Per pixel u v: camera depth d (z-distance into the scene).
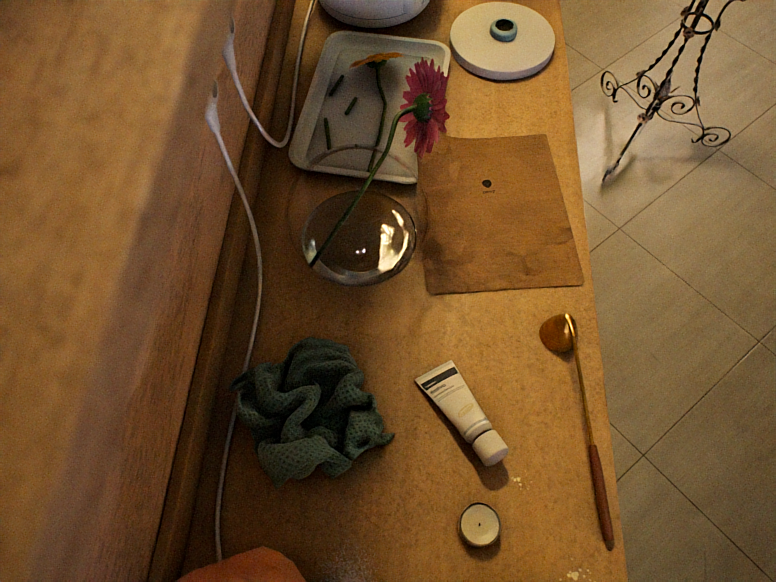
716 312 1.638
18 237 0.128
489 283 0.718
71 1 0.165
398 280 0.724
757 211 1.793
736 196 1.819
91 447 0.115
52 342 0.117
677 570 1.341
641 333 1.612
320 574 0.574
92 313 0.119
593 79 2.057
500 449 0.592
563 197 0.779
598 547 0.583
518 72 0.869
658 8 2.224
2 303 0.121
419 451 0.628
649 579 1.334
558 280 0.719
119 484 0.469
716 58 2.098
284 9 0.891
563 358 0.675
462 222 0.761
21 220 0.130
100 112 0.145
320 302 0.711
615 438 1.481
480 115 0.848
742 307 1.644
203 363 0.623
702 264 1.709
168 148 0.144
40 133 0.142
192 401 0.604
